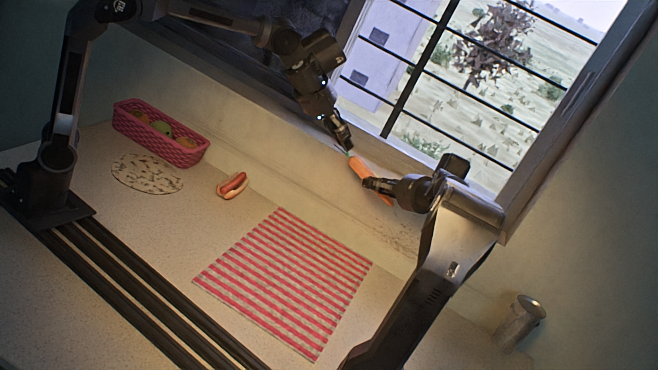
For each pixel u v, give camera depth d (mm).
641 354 1240
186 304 959
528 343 1323
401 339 706
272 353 975
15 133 1679
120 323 893
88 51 876
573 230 1208
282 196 1430
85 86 1536
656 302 1194
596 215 1182
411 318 692
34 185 949
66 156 942
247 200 1372
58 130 915
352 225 1387
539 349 1318
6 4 1542
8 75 1619
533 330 1309
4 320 810
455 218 669
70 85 894
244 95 1392
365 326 1147
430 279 667
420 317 688
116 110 1362
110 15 837
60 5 1482
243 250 1185
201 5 891
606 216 1176
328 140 1372
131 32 1434
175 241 1123
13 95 1635
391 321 703
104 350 838
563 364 1309
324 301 1154
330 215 1399
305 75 1005
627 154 1125
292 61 985
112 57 1477
